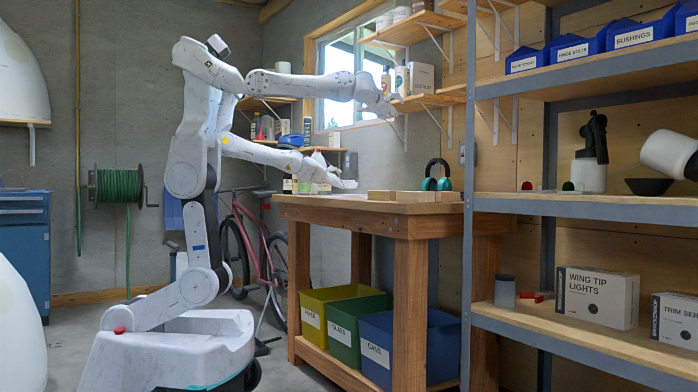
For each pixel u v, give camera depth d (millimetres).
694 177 1116
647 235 1511
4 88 3095
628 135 1560
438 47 2213
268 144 3676
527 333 1374
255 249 4362
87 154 3614
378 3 2911
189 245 1844
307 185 2321
